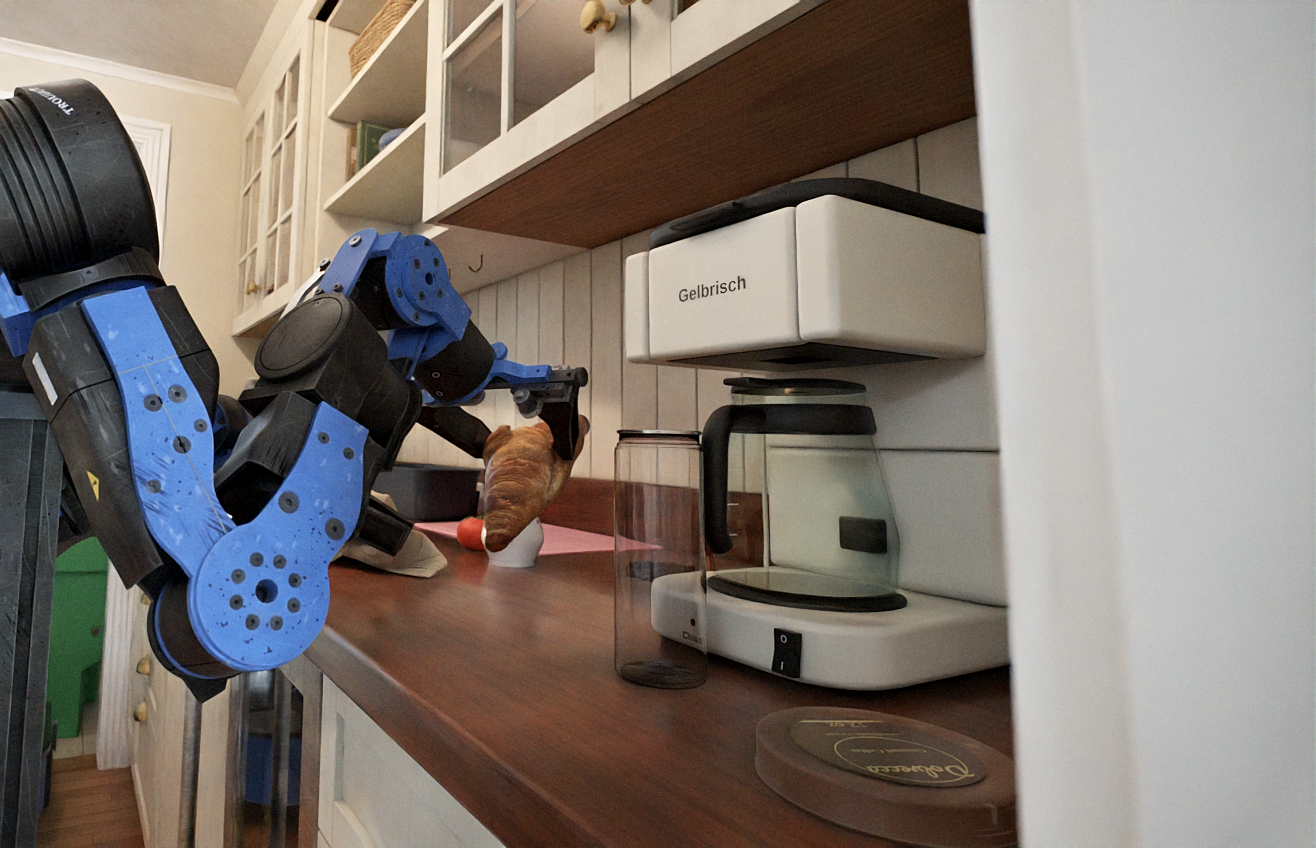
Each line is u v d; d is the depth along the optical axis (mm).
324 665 568
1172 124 72
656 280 577
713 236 527
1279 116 66
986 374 510
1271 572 64
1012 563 87
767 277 483
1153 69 74
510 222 1152
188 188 2579
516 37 1056
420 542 814
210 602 291
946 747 326
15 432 455
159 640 335
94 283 324
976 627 474
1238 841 65
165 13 2175
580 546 1048
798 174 919
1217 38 70
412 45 1553
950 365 532
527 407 491
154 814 1570
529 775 328
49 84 343
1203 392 69
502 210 1094
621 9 759
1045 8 88
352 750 592
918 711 420
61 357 310
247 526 312
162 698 1574
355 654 514
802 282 459
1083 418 82
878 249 462
